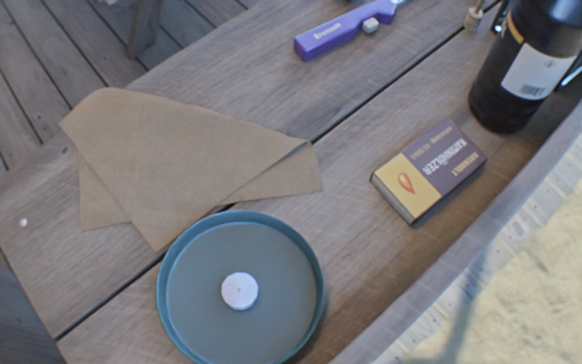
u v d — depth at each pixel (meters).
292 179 0.481
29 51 1.587
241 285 0.417
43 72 1.542
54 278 0.430
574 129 0.433
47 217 0.458
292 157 0.492
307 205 0.470
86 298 0.423
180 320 0.415
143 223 0.456
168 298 0.423
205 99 0.524
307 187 0.477
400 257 0.447
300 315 0.419
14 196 0.468
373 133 0.508
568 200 1.352
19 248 0.442
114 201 0.465
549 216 1.328
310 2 0.594
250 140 0.496
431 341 1.169
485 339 1.173
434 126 0.513
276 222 0.445
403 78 0.542
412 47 0.563
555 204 1.346
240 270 0.437
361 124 0.512
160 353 0.403
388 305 0.426
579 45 0.372
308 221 0.462
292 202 0.471
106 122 0.505
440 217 0.466
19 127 1.441
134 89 0.530
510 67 0.424
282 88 0.532
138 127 0.502
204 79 0.536
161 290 0.417
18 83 1.522
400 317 0.353
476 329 1.186
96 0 1.238
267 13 0.584
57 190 0.472
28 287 0.425
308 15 0.583
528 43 0.389
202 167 0.484
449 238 0.456
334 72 0.543
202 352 0.402
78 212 0.462
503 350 1.160
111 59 1.564
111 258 0.441
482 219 0.390
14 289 0.696
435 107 0.524
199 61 0.548
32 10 1.685
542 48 0.382
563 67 0.398
